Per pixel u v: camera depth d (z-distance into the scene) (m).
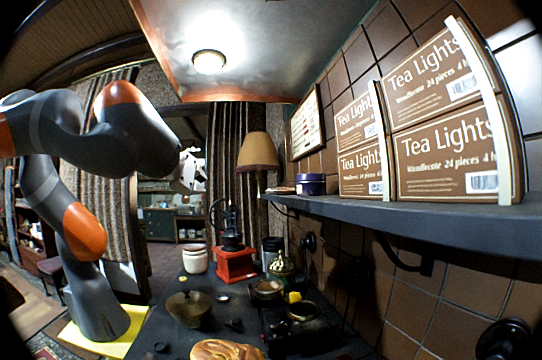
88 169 0.176
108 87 0.181
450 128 0.085
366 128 0.194
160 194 4.254
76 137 0.143
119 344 0.252
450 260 0.144
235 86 0.621
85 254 0.292
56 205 0.221
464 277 0.114
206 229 1.523
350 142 0.232
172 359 0.206
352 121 0.222
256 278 0.674
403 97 0.128
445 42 0.066
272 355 0.256
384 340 0.215
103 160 0.177
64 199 0.251
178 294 0.376
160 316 0.347
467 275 0.111
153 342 0.238
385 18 0.203
